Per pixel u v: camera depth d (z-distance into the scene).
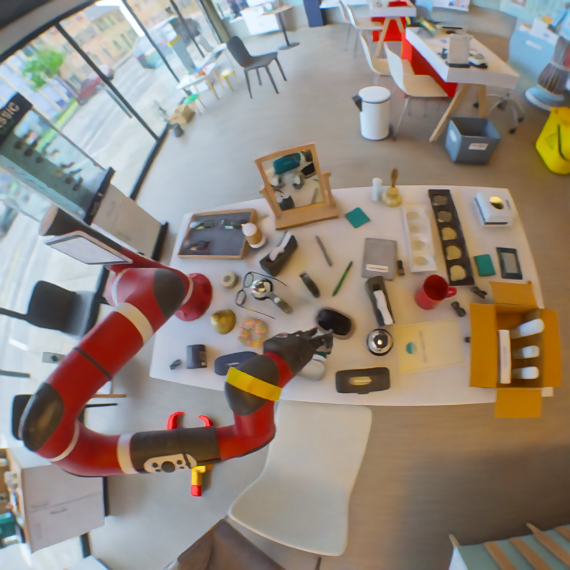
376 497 1.114
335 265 0.797
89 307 1.621
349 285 0.764
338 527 0.607
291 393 0.718
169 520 1.376
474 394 0.560
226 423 1.499
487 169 1.458
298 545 0.539
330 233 0.837
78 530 1.141
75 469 0.299
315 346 0.562
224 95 2.932
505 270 0.617
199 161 2.447
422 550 0.910
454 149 1.465
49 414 0.257
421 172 1.619
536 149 1.350
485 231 0.673
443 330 0.640
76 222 0.429
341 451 0.879
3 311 1.233
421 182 1.595
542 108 1.366
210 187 2.221
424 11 1.586
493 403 1.070
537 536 0.537
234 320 0.838
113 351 0.380
